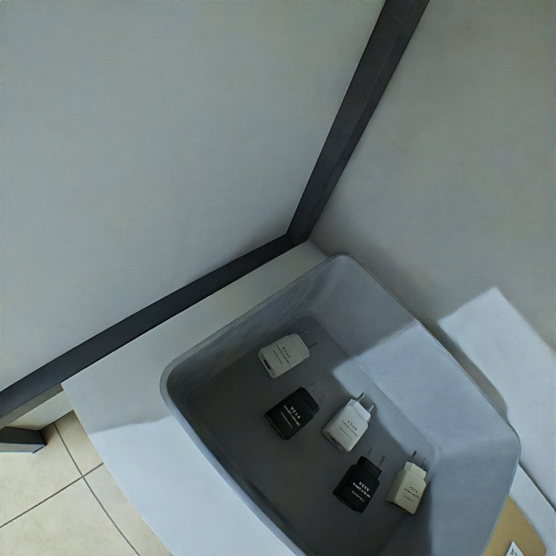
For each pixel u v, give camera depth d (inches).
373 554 7.88
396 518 8.95
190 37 4.61
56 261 6.72
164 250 10.22
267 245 16.48
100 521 11.24
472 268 11.30
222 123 7.35
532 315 9.61
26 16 2.29
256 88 7.03
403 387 11.66
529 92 6.11
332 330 13.78
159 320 12.09
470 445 9.61
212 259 13.51
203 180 8.79
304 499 8.98
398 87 9.80
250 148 9.07
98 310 9.85
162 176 7.43
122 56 4.06
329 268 11.19
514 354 10.98
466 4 5.80
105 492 12.38
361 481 9.06
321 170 12.90
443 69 8.01
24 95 3.29
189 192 8.77
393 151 11.69
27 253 5.76
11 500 9.88
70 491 11.69
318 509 8.82
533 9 4.25
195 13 4.18
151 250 9.65
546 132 6.36
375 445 10.88
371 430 11.27
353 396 12.10
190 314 12.67
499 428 8.25
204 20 4.43
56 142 4.47
